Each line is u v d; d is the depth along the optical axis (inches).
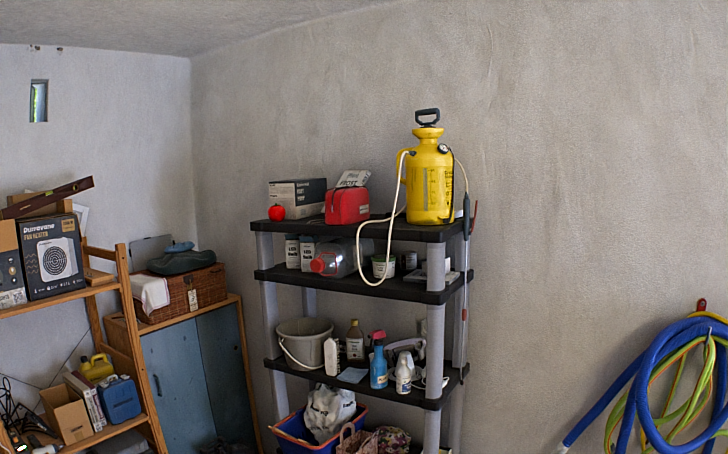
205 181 108.31
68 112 79.22
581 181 64.41
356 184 80.42
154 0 63.18
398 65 77.42
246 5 72.49
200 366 95.27
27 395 69.60
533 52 65.03
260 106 95.91
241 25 85.08
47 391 66.83
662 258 58.52
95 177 86.55
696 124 52.66
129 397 74.75
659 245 58.63
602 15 57.65
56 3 52.93
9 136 67.27
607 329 64.51
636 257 60.78
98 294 87.77
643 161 58.54
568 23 60.97
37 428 64.50
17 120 68.51
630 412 53.73
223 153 103.67
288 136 92.65
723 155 50.59
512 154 69.76
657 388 60.00
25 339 70.86
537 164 67.93
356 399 93.42
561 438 70.21
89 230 85.75
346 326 91.88
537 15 63.44
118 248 72.39
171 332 88.48
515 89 67.71
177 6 68.01
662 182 57.28
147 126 97.85
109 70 86.73
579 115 63.13
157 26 76.89
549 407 71.14
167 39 86.81
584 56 60.76
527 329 72.04
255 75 95.76
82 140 83.03
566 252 67.05
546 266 69.12
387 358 77.08
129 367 84.43
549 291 69.39
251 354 108.74
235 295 105.98
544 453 72.29
